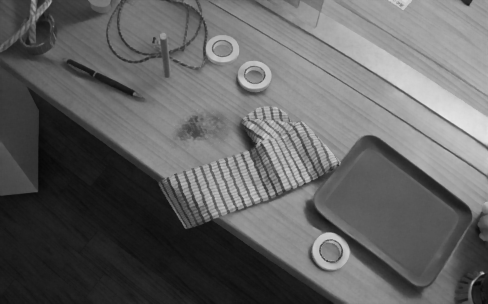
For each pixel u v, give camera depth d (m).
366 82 0.821
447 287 0.707
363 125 0.792
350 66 0.830
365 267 0.711
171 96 0.789
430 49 0.855
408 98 0.816
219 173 0.744
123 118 0.770
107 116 0.770
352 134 0.785
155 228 1.670
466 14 0.891
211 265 1.639
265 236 0.719
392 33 0.861
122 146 0.754
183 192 0.731
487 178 0.774
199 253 1.650
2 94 1.371
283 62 0.824
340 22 0.861
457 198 0.741
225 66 0.814
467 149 0.790
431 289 0.705
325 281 0.701
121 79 0.794
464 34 0.873
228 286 1.618
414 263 0.713
